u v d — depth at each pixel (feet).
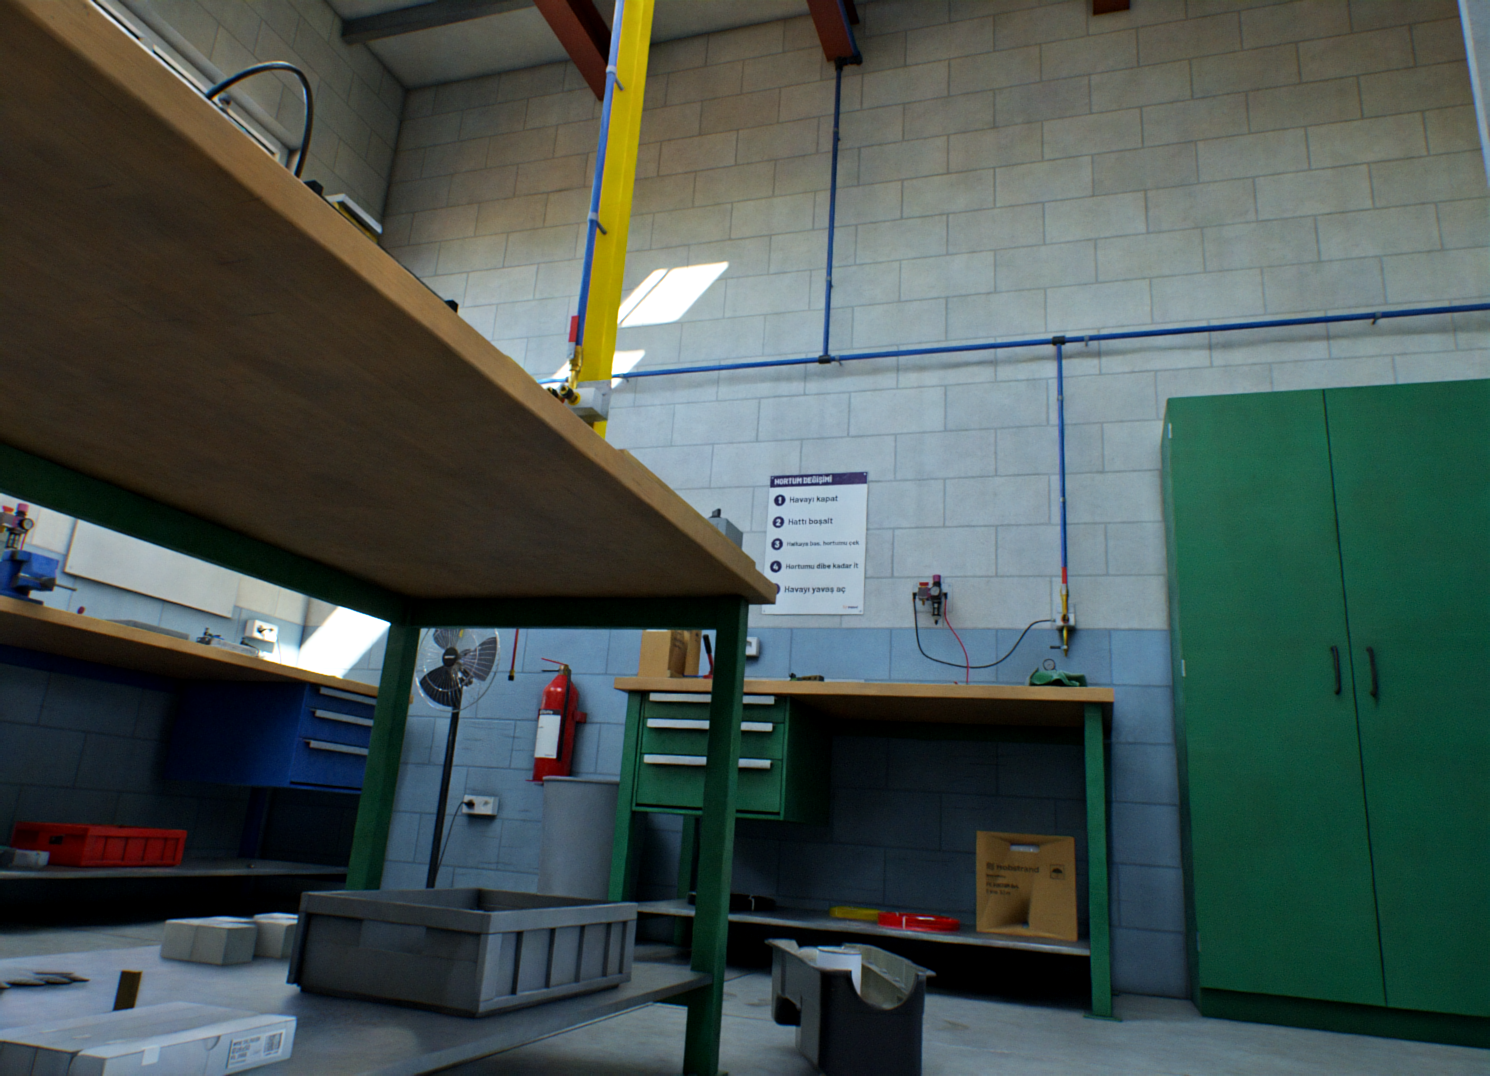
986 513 13.300
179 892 13.858
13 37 2.138
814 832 12.796
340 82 17.350
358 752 13.721
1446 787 9.651
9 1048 2.736
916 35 15.844
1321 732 10.103
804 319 14.989
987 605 12.950
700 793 11.032
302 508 5.387
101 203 2.720
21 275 3.136
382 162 18.332
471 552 6.034
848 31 15.223
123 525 5.260
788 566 13.925
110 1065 2.656
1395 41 13.440
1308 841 9.869
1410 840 9.617
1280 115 13.635
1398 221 12.754
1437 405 10.641
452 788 14.542
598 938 5.006
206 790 14.324
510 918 4.300
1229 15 14.292
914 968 6.103
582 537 5.551
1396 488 10.532
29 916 11.051
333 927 4.462
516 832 14.042
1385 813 9.741
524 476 4.635
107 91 2.282
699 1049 5.889
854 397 14.371
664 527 5.259
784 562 13.960
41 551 12.177
